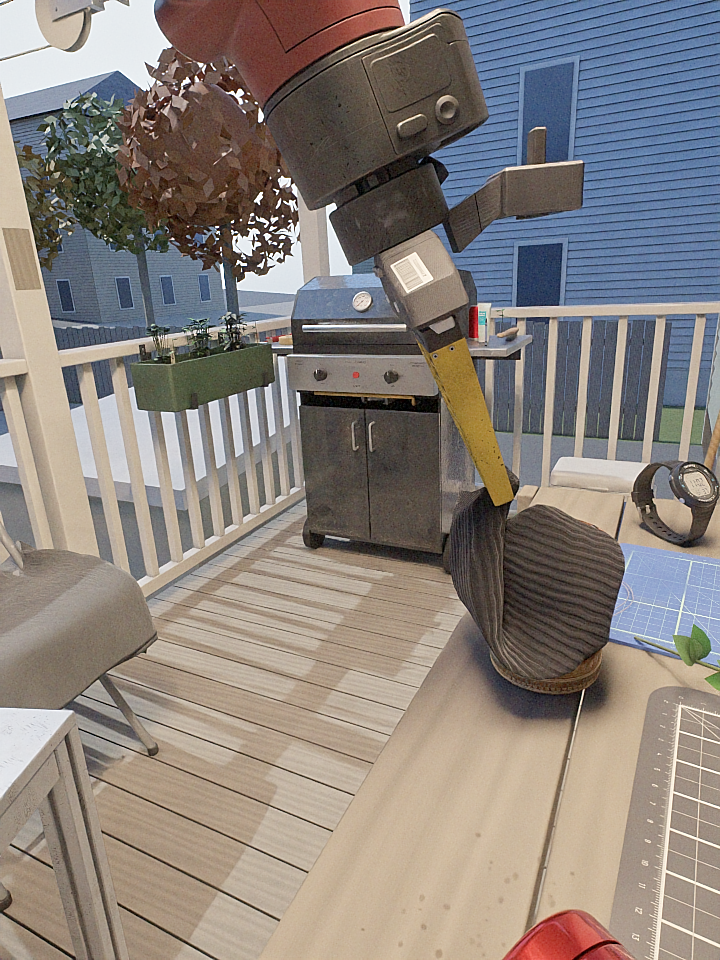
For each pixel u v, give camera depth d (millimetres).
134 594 1441
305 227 2887
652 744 363
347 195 321
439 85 295
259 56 289
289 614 2141
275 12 273
